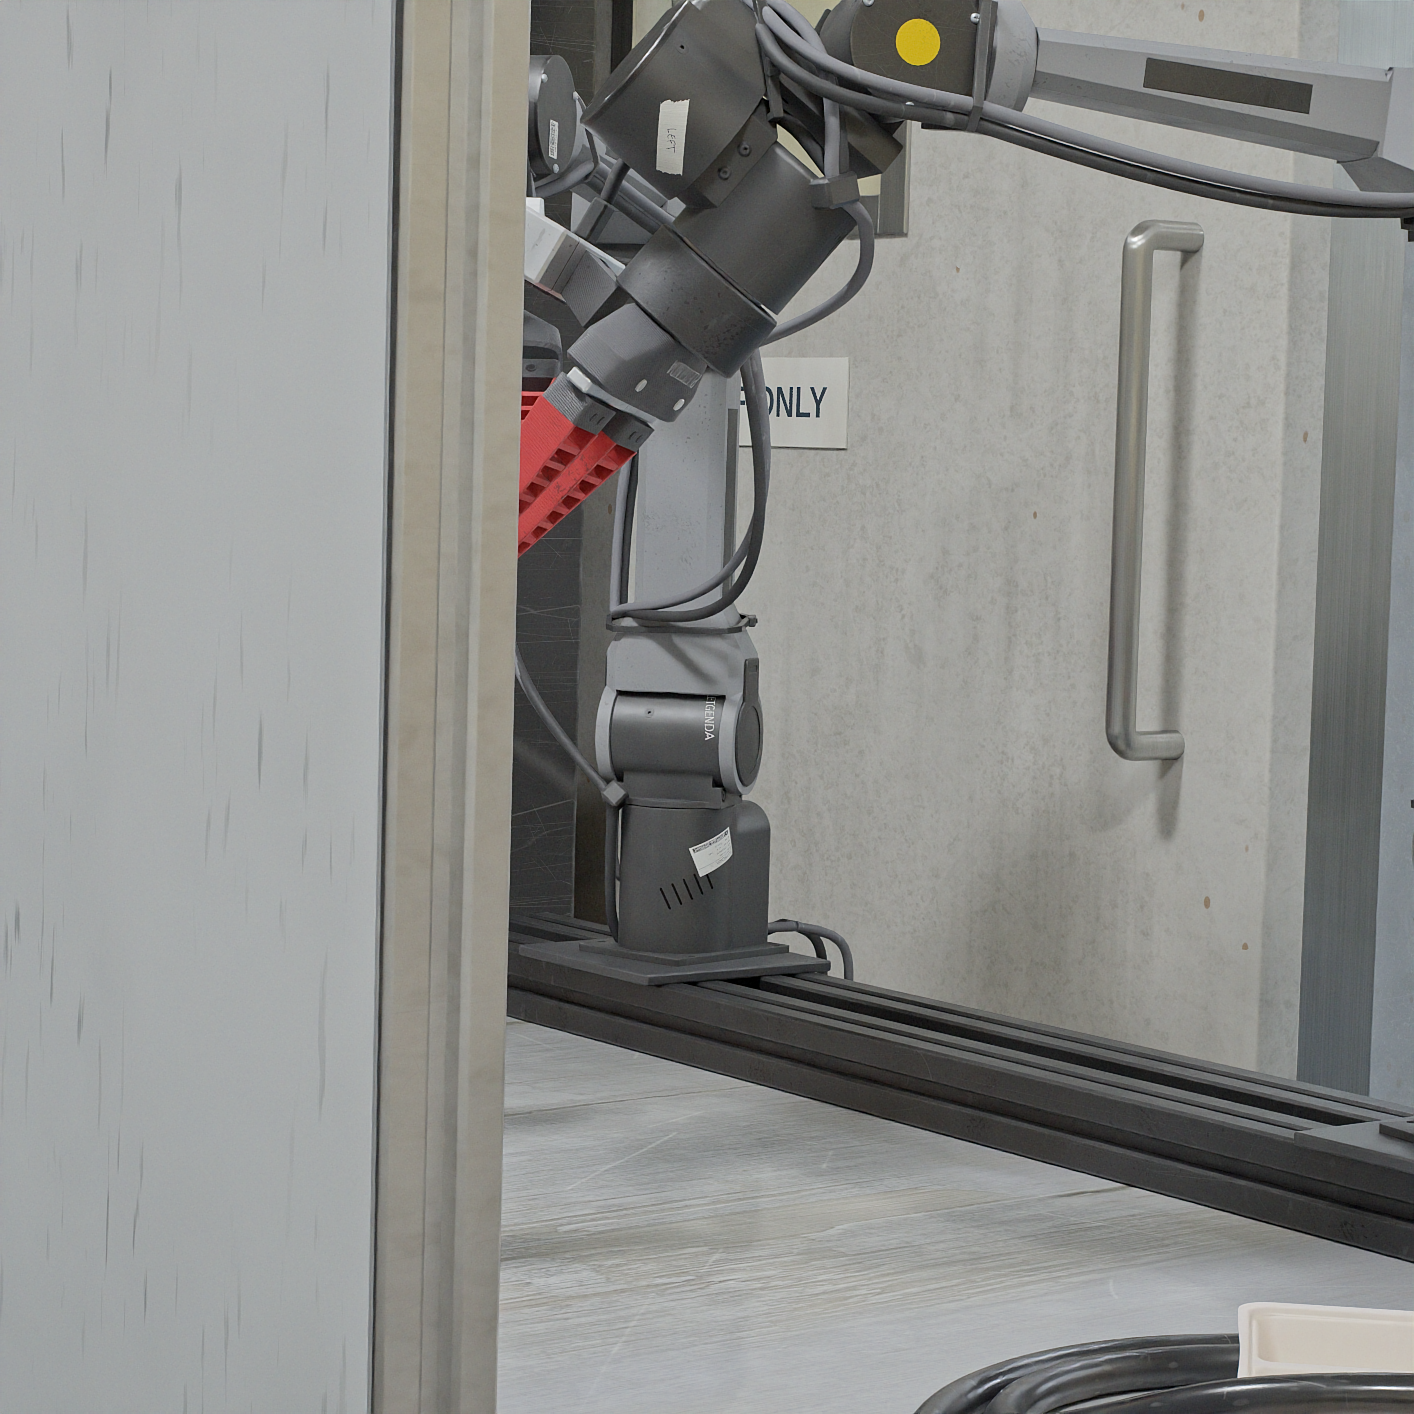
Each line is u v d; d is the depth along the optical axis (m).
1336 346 2.203
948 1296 1.408
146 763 0.778
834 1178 1.628
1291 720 2.059
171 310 0.765
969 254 2.245
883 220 2.305
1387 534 2.244
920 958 2.298
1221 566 2.076
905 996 1.910
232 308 0.745
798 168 1.381
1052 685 2.193
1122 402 2.062
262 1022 0.742
